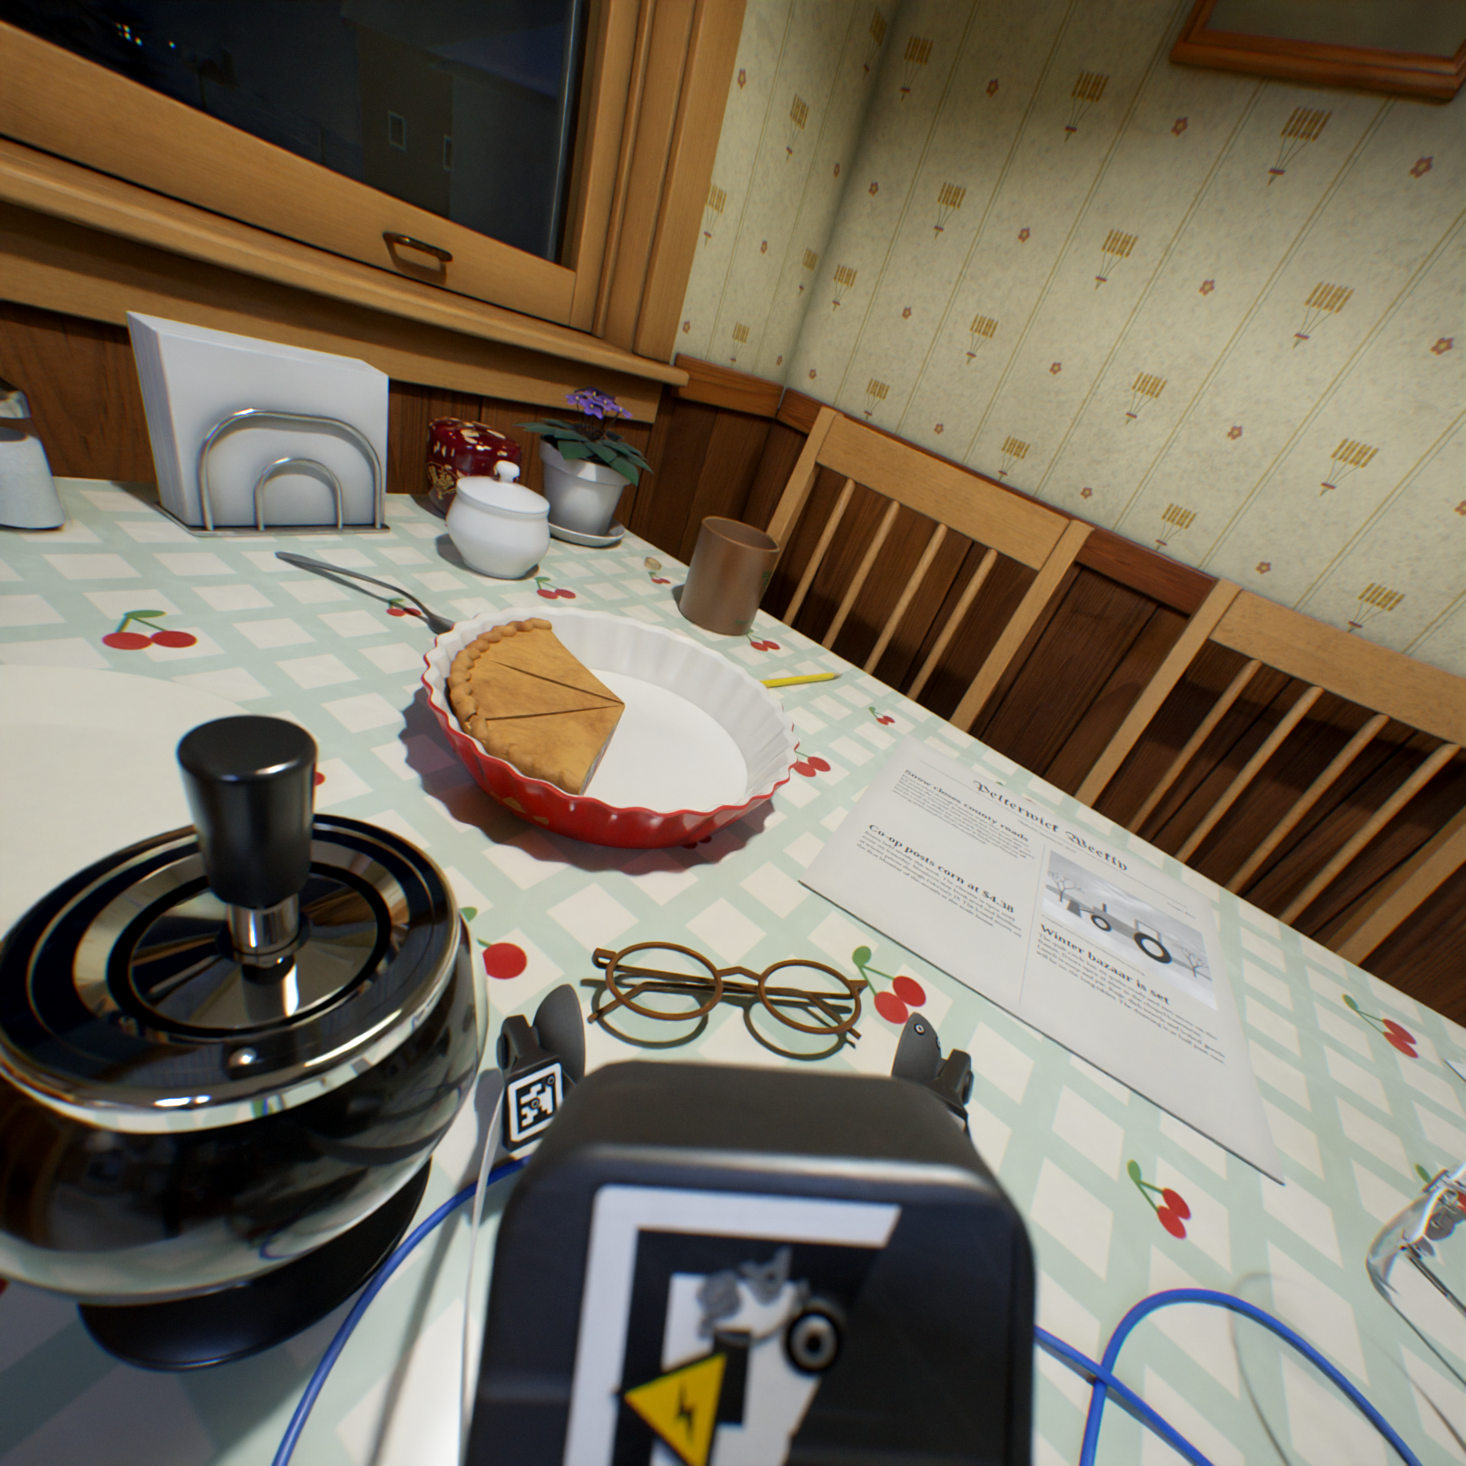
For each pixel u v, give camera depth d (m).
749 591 0.657
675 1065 0.085
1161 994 0.436
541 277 0.840
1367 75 0.770
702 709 0.525
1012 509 0.835
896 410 1.144
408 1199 0.212
